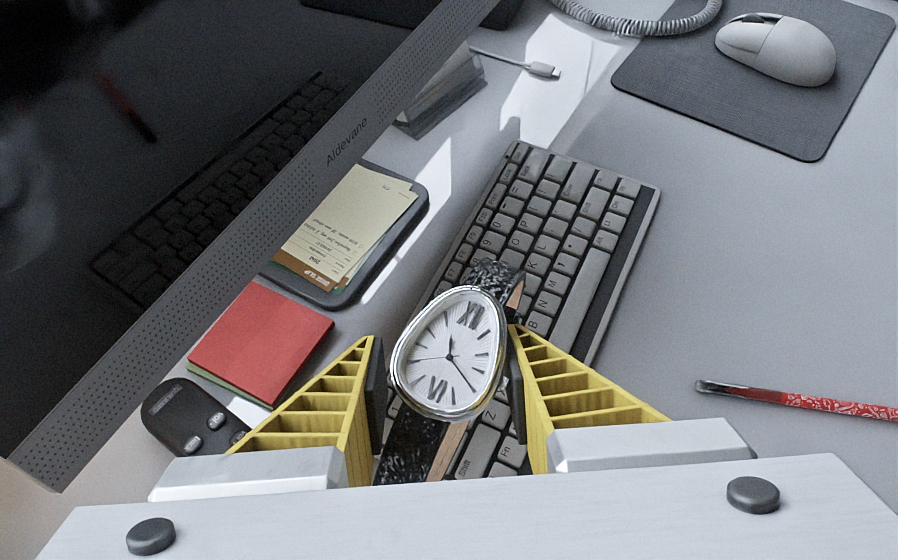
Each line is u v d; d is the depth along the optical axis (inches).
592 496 3.61
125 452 19.11
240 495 4.23
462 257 21.06
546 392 5.74
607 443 4.29
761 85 25.04
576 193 22.32
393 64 19.21
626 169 23.46
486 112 25.44
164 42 12.44
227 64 13.95
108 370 14.61
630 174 23.33
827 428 18.12
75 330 13.37
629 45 26.88
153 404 18.98
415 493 3.78
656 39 26.79
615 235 21.43
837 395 18.59
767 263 21.03
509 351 6.60
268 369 19.66
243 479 4.29
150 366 15.69
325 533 3.53
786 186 22.59
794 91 24.76
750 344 19.60
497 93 25.95
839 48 25.85
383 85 19.20
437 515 3.58
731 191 22.63
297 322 20.45
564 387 5.76
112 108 12.08
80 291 13.10
